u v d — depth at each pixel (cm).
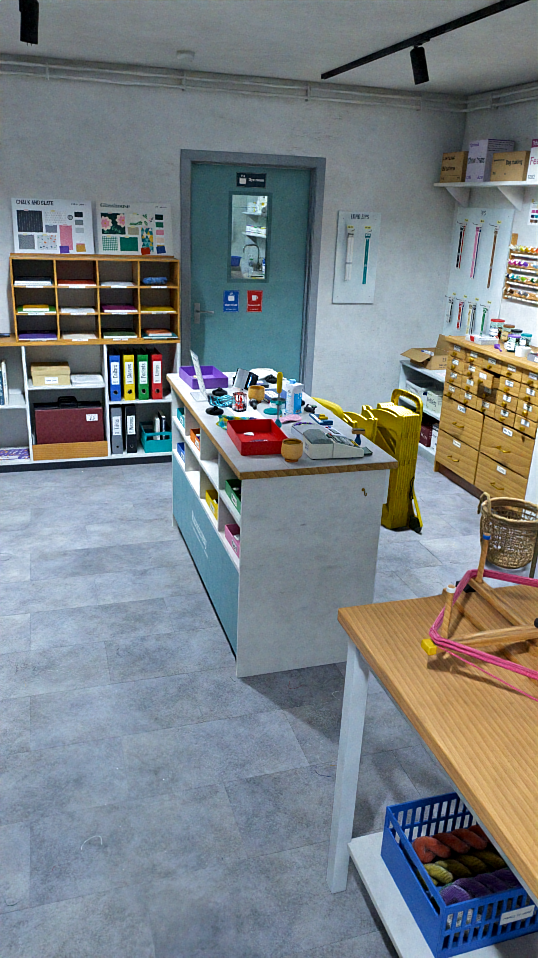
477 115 515.2
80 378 493.7
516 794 121.1
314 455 269.0
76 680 284.9
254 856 211.3
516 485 433.5
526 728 136.8
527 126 464.5
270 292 540.8
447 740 132.9
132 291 501.8
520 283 477.6
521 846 111.2
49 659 297.0
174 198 490.6
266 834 218.8
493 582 373.3
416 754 253.4
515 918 168.0
